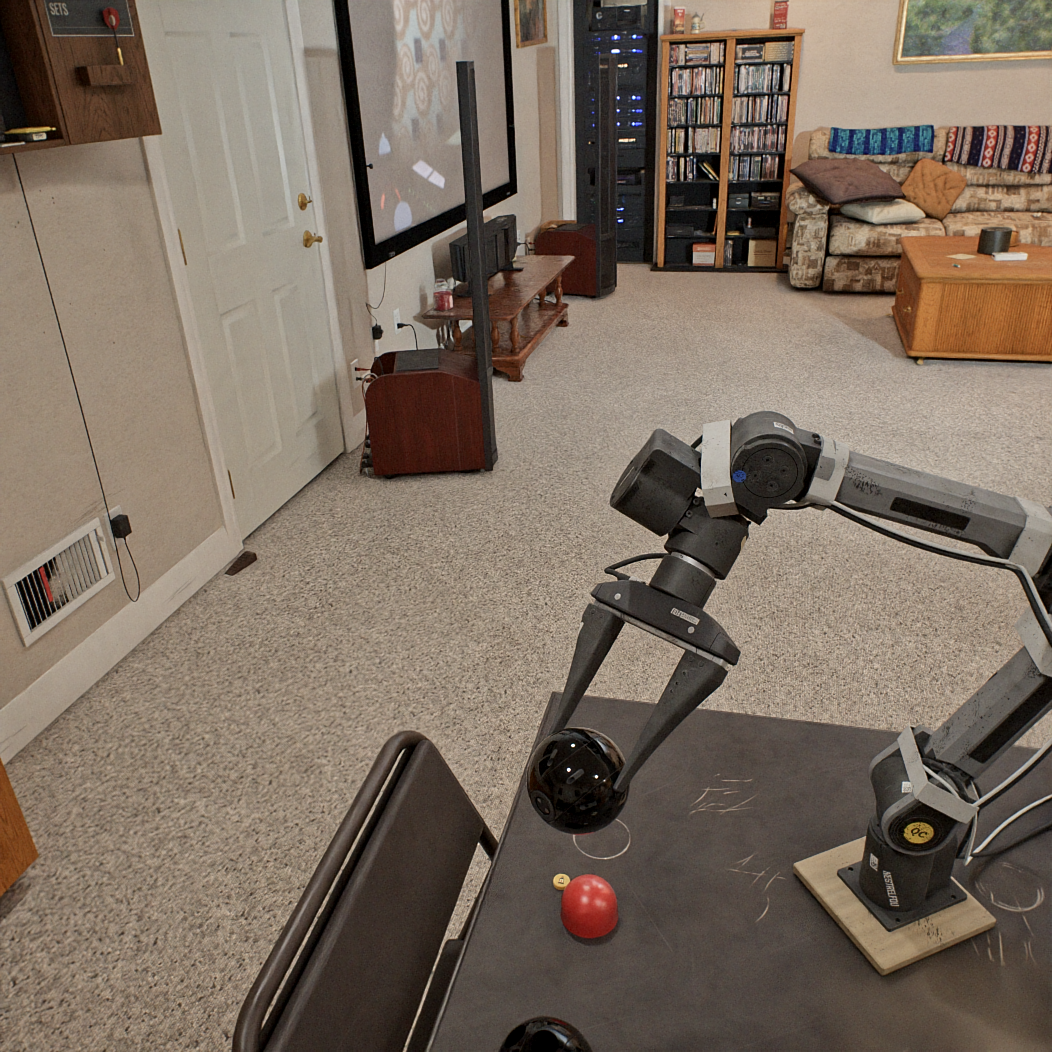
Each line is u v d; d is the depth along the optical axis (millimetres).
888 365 4761
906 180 6079
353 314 3951
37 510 2324
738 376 4703
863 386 4488
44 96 2142
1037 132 5931
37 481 2316
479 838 1150
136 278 2608
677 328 5561
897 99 6336
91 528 2498
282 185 3348
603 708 1245
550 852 1024
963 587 2813
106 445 2546
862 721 2278
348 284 3882
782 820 1052
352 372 3978
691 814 1066
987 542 729
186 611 2877
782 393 4446
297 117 3389
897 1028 825
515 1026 842
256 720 2381
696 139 6606
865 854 921
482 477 3703
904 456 3714
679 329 5540
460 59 4902
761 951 901
